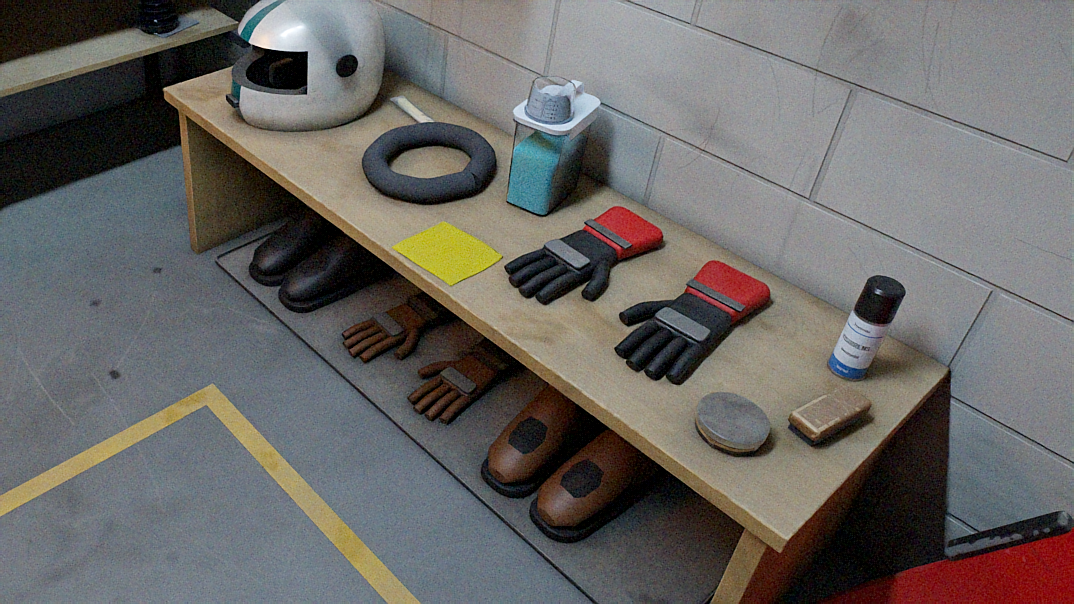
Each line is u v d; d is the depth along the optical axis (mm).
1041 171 1092
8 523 1521
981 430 1258
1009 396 1213
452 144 1714
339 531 1519
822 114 1278
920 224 1225
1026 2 1044
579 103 1508
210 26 2180
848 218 1301
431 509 1560
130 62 2698
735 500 1069
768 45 1304
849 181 1281
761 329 1319
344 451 1661
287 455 1651
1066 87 1043
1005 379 1209
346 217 1533
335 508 1558
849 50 1218
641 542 1508
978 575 1169
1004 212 1139
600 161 1625
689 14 1385
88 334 1905
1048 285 1129
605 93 1563
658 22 1432
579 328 1313
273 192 2205
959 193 1173
